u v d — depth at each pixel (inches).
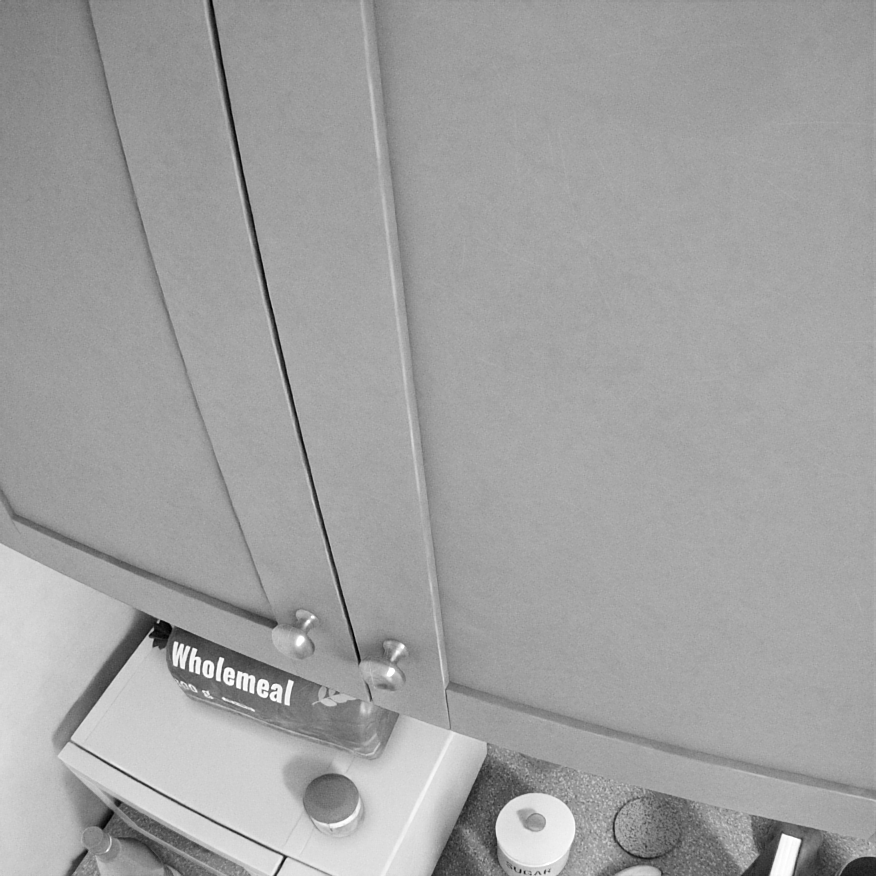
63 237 16.12
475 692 21.52
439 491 16.48
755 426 12.22
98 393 19.63
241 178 12.84
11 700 34.40
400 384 14.44
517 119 10.50
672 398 12.57
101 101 13.11
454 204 11.86
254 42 10.84
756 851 37.75
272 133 11.88
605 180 10.59
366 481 16.75
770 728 17.46
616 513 14.81
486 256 12.26
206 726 35.65
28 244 16.82
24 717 35.40
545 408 13.83
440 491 16.47
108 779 33.31
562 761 21.99
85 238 15.84
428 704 22.74
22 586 34.39
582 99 9.92
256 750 34.58
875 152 8.63
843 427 11.48
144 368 18.00
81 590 38.62
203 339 15.90
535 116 10.37
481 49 9.98
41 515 27.07
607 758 20.83
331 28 10.25
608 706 19.50
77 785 39.98
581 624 17.57
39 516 27.23
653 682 18.01
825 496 12.48
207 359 16.27
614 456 13.90
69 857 39.76
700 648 16.46
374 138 11.26
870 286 9.83
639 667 17.81
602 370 12.79
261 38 10.75
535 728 21.18
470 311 13.11
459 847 40.02
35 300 18.17
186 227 13.99
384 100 11.09
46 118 13.93
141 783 33.25
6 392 22.05
